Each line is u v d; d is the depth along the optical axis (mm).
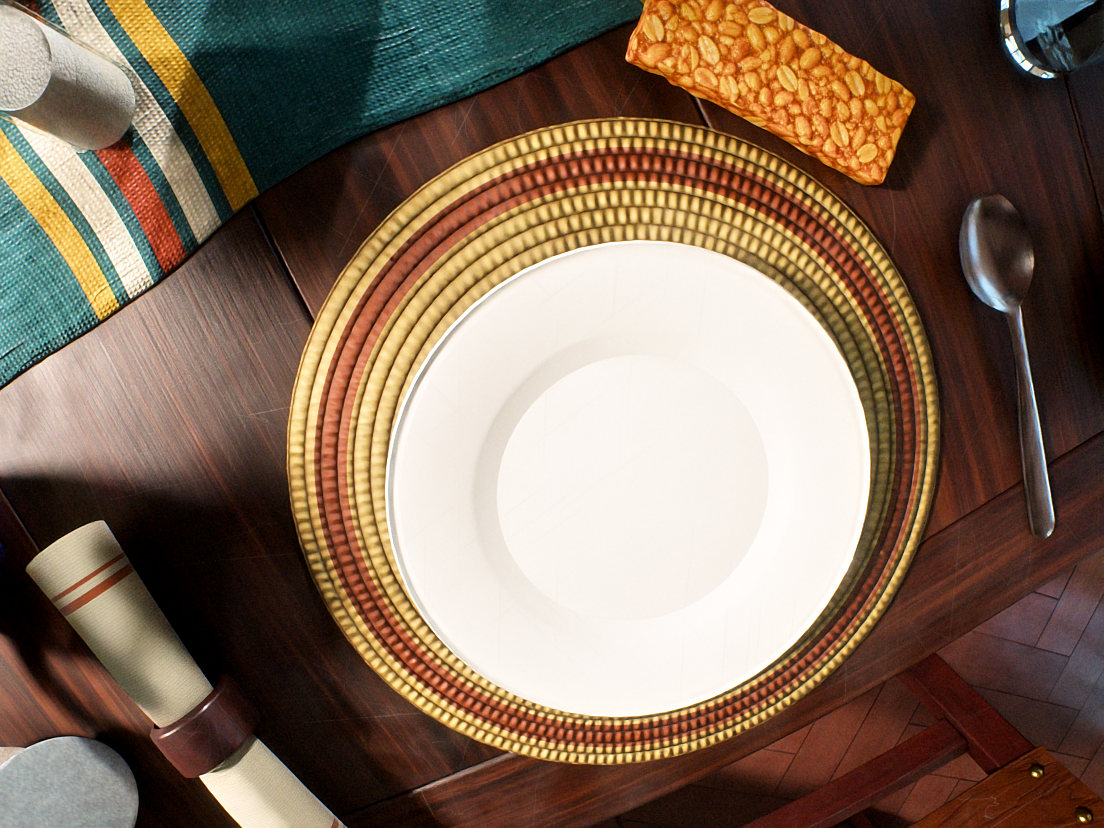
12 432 237
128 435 241
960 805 417
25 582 251
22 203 217
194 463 245
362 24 213
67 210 219
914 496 262
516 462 241
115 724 269
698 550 253
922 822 422
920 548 273
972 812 408
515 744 276
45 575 209
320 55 215
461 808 287
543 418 238
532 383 233
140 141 216
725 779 1187
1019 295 239
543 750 277
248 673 266
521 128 227
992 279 244
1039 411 263
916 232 242
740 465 247
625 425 241
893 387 251
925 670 536
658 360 236
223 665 264
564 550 250
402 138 225
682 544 252
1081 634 1184
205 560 254
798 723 288
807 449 241
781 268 238
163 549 252
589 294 222
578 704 253
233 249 229
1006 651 1176
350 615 258
